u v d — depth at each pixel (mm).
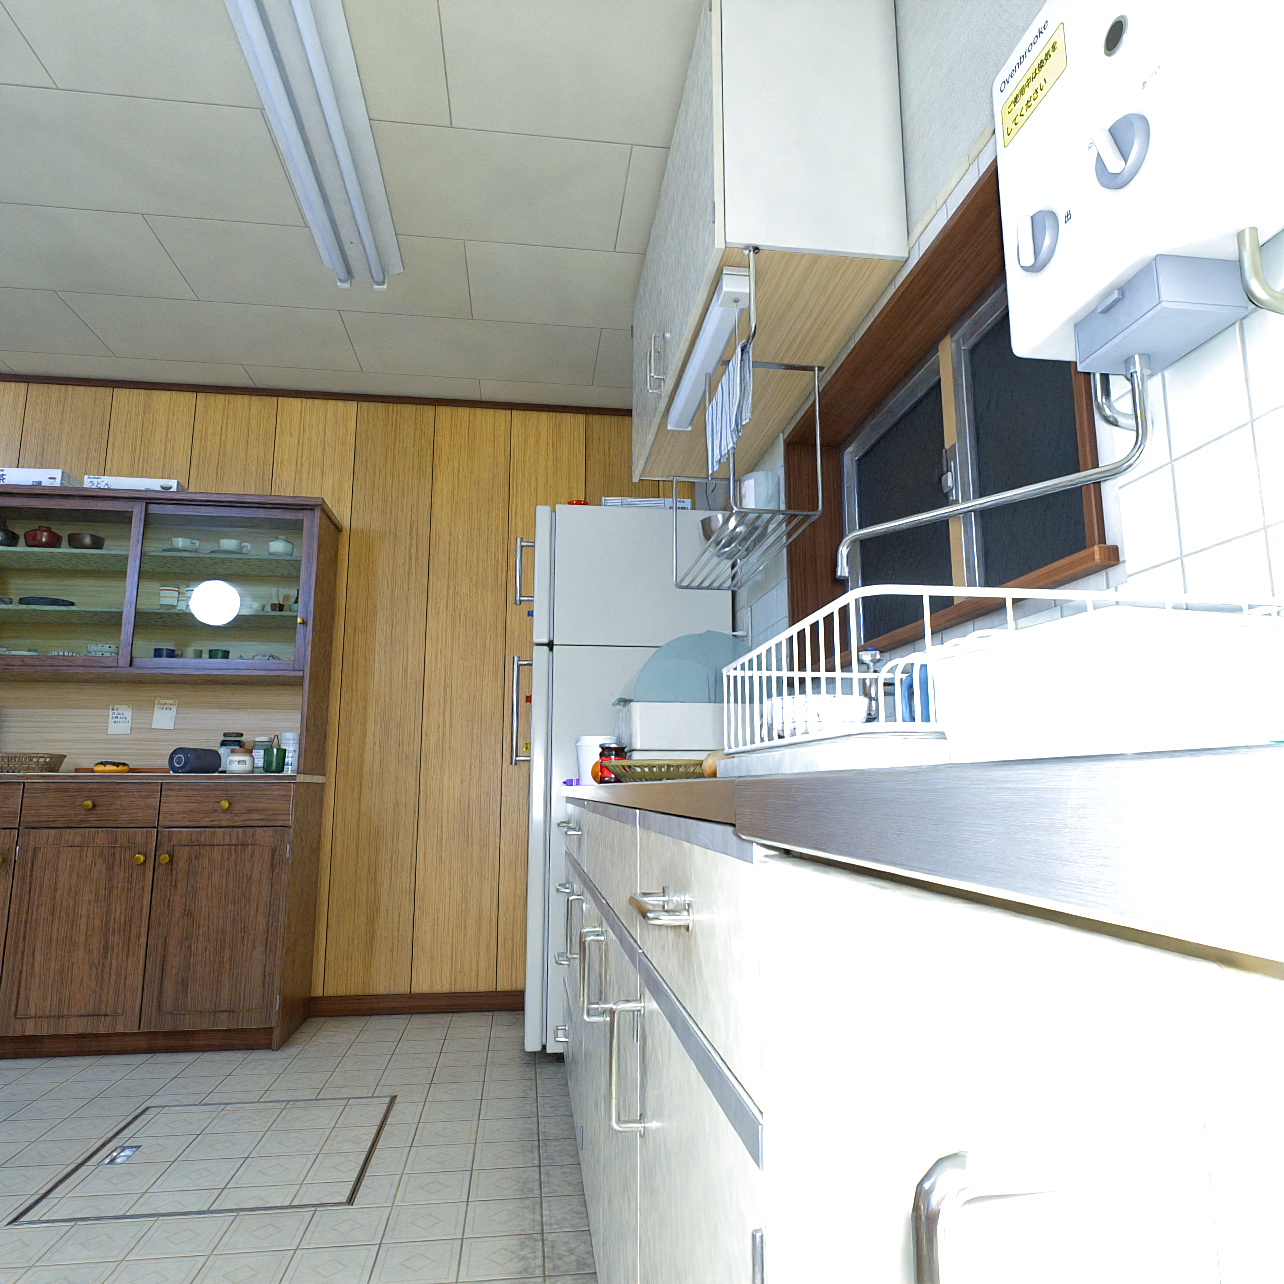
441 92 2064
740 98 1661
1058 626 302
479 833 3419
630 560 2954
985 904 280
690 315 1843
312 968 3252
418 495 3612
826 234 1636
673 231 2097
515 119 2148
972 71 1430
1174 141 772
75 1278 1504
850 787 306
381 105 2104
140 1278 1504
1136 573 1006
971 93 1432
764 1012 451
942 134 1531
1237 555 863
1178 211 773
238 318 3057
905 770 268
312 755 3179
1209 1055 160
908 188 1667
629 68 1996
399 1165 1955
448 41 1924
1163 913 155
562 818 2782
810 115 1675
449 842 3399
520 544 2951
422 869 3369
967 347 1754
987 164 1376
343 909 3308
